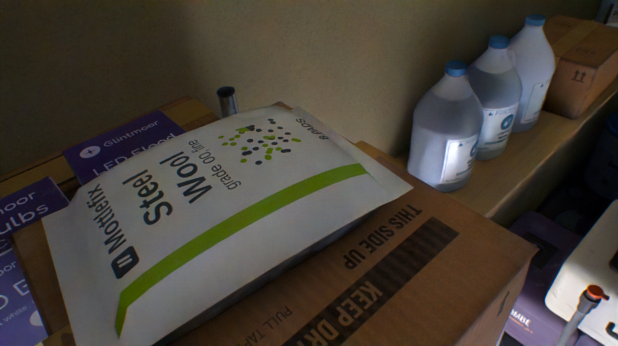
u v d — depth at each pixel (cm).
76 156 37.7
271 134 25.9
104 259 20.4
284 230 21.9
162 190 22.3
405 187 26.1
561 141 111.7
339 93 83.3
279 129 26.5
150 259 19.6
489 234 25.9
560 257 183.3
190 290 19.8
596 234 155.4
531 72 103.4
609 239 153.0
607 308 141.8
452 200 28.3
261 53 65.8
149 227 20.8
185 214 20.9
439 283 23.4
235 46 62.0
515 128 116.9
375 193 24.7
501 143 104.6
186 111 51.1
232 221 20.8
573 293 149.1
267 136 25.7
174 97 59.1
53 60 46.9
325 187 22.9
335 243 26.1
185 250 19.8
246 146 24.8
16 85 45.6
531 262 181.1
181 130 39.8
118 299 19.2
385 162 31.7
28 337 35.8
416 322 21.7
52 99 48.6
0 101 45.3
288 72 71.5
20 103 46.6
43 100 48.0
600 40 118.5
